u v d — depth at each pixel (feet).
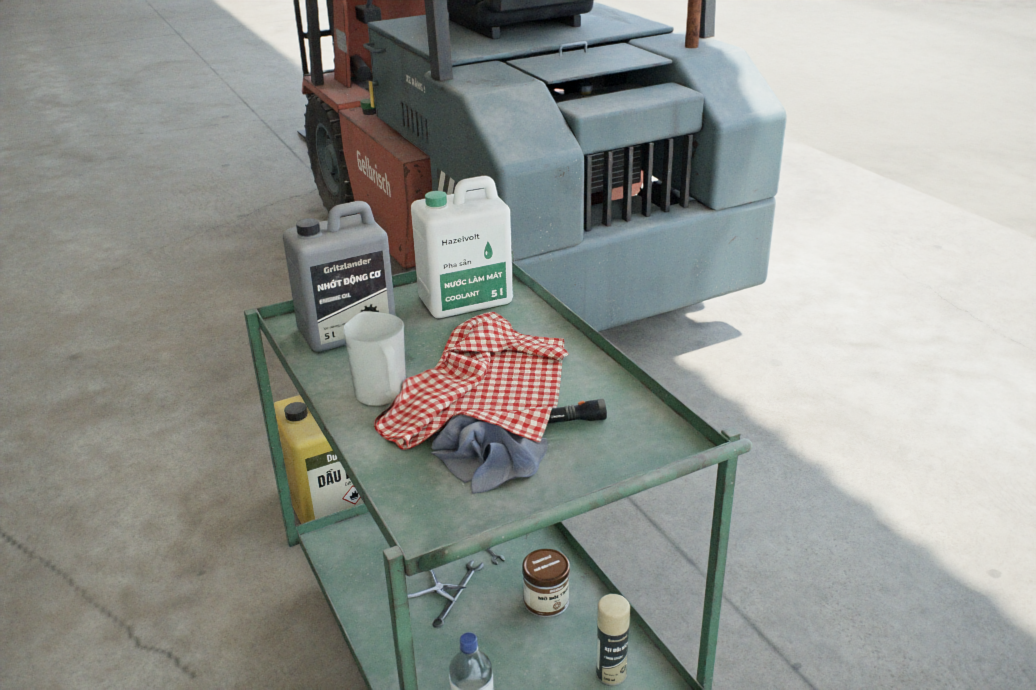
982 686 7.205
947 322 11.910
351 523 8.152
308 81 14.328
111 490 9.472
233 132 19.108
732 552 8.505
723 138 10.127
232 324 12.320
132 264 13.942
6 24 28.466
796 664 7.425
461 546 4.414
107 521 9.073
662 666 6.768
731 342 11.623
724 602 7.996
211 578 8.387
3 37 26.977
